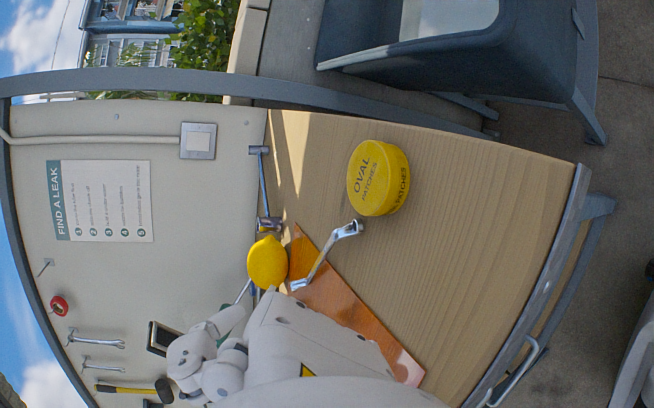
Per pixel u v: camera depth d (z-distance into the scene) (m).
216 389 0.073
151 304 0.640
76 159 0.444
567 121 0.714
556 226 0.111
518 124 0.899
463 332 0.159
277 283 0.449
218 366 0.077
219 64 1.040
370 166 0.221
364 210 0.229
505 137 0.957
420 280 0.199
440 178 0.184
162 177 0.567
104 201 0.507
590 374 0.547
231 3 0.954
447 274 0.176
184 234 0.635
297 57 0.648
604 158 0.600
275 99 0.594
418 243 0.202
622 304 0.507
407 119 0.778
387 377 0.103
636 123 0.478
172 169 0.574
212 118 0.582
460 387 0.153
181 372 0.079
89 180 0.474
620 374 0.305
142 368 0.674
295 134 0.450
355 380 0.050
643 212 0.474
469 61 0.335
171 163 0.568
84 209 0.483
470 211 0.161
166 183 0.576
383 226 0.241
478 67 0.349
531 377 0.761
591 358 0.563
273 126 0.582
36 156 0.379
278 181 0.533
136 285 0.604
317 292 0.358
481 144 0.153
